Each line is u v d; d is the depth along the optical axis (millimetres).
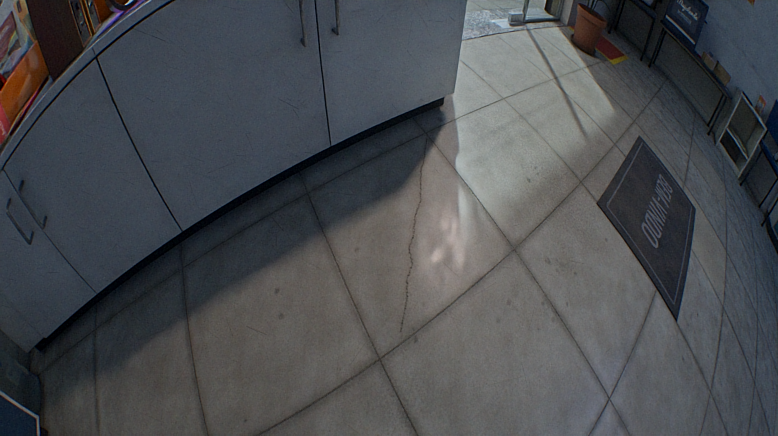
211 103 530
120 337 536
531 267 718
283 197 817
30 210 243
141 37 345
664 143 1139
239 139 628
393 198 825
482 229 778
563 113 1122
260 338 601
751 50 742
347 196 824
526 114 1084
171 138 504
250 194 802
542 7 2037
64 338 470
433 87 914
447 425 523
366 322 638
